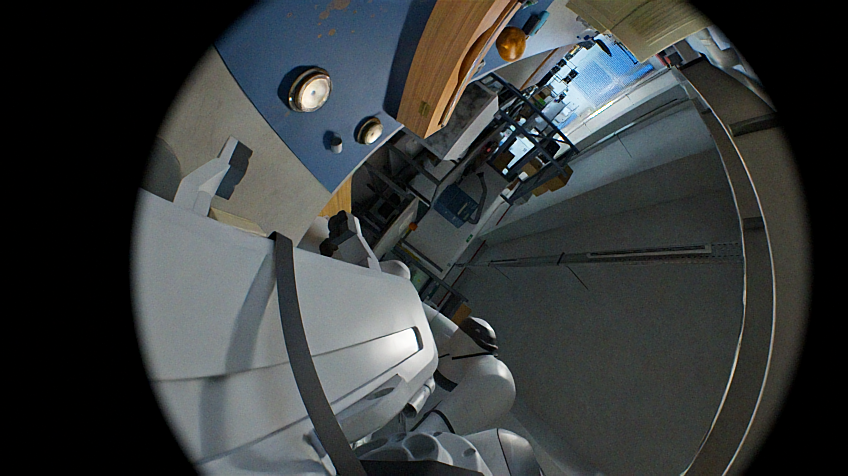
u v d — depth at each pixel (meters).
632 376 1.250
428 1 0.083
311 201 0.241
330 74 0.103
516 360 2.734
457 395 0.286
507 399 0.295
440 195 2.116
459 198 2.163
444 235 2.543
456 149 1.087
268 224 0.171
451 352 0.464
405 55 0.157
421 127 0.281
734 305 0.630
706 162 0.976
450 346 0.476
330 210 0.565
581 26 0.368
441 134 0.934
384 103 0.219
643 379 1.138
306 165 0.178
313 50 0.062
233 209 0.100
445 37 0.135
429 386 0.125
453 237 2.580
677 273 1.356
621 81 4.014
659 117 2.557
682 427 0.562
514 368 2.648
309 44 0.054
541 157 2.342
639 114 2.935
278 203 0.171
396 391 0.055
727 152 0.318
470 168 2.178
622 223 2.529
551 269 3.530
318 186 0.235
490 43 0.162
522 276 4.297
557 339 2.372
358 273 0.086
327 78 0.096
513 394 0.310
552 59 1.048
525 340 2.882
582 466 0.858
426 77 0.196
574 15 0.249
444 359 0.468
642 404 0.995
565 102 6.533
